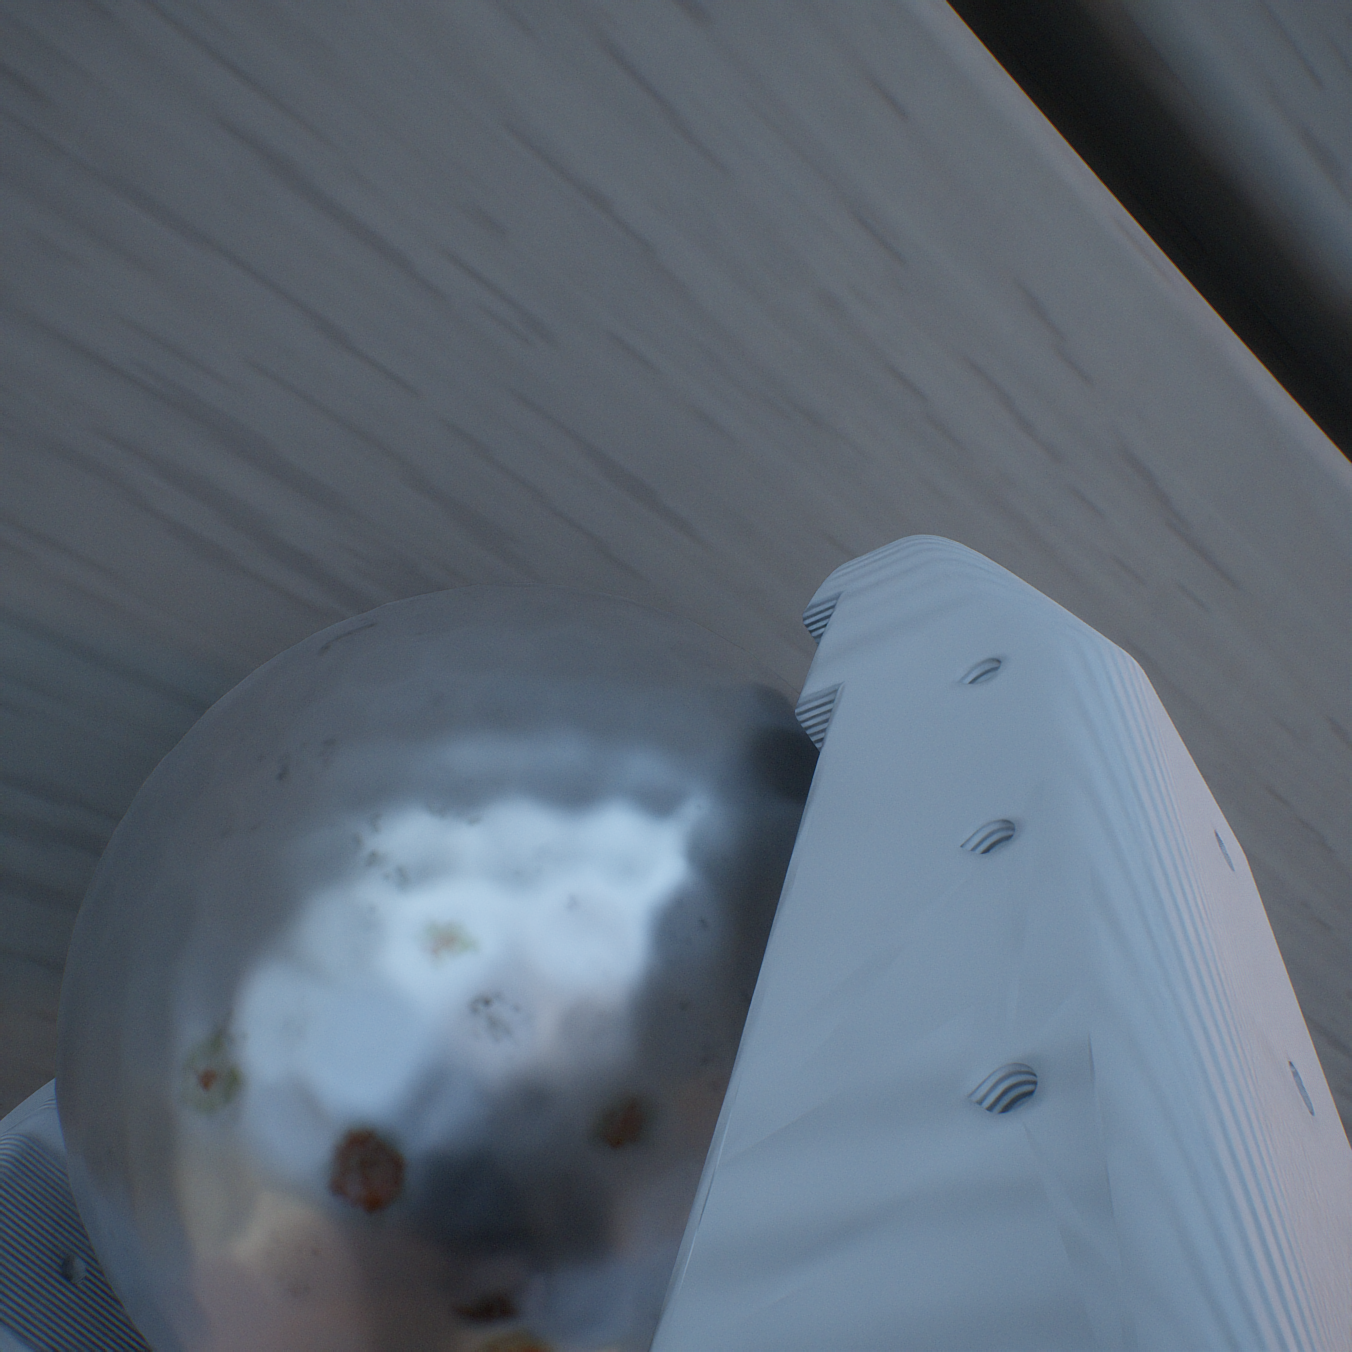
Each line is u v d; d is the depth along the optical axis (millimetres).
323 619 81
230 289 73
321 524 79
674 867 54
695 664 63
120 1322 71
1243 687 113
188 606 78
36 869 81
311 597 81
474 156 75
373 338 76
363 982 51
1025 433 95
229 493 77
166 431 74
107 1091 56
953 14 83
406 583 82
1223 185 97
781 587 93
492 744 55
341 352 76
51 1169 72
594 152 77
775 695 65
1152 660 108
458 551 83
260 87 70
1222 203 100
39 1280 68
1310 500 108
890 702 52
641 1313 52
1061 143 88
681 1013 52
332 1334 52
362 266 75
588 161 77
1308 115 94
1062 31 92
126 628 77
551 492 84
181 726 81
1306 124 94
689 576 90
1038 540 99
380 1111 50
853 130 82
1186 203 104
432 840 53
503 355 79
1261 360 123
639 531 87
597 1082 51
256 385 75
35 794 79
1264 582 109
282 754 57
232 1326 53
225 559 78
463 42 72
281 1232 51
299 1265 51
